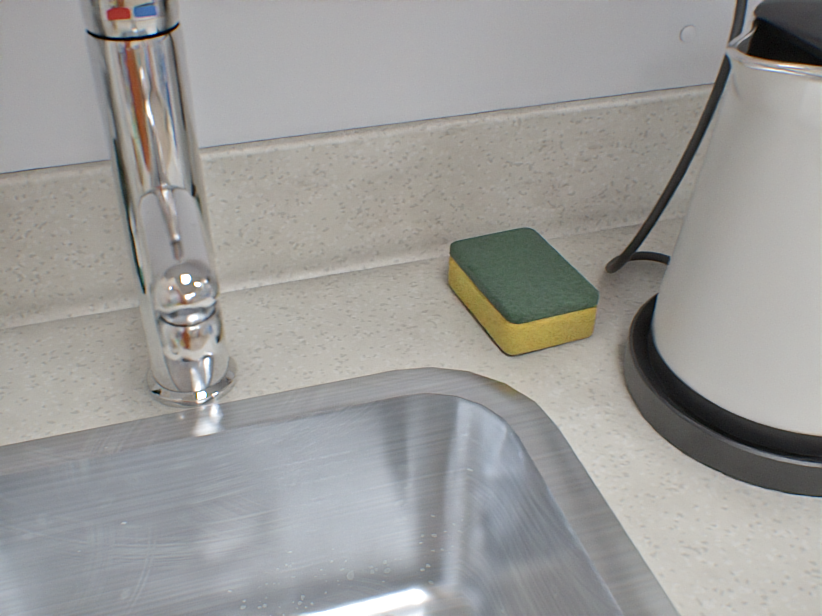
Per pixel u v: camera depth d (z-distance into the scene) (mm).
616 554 454
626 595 435
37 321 612
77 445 515
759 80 418
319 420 542
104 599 560
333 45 583
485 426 548
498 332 583
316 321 614
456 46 608
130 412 541
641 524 473
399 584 624
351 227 649
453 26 599
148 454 518
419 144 628
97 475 515
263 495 558
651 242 696
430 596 625
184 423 530
